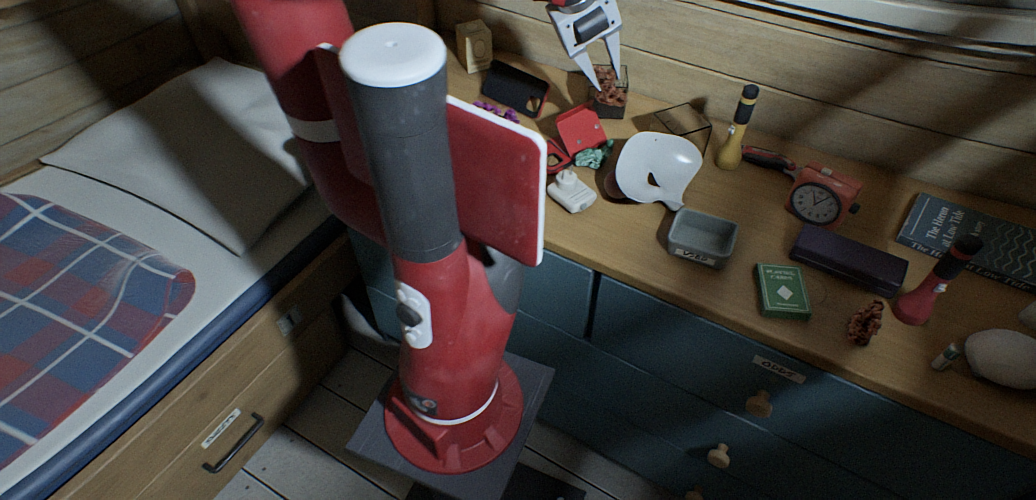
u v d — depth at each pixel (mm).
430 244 599
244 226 1412
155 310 1335
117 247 1459
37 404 1198
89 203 1577
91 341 1286
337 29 621
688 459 1281
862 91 1081
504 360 991
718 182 1126
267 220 1450
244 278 1416
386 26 497
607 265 999
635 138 1068
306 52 609
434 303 663
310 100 648
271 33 590
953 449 874
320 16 599
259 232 1430
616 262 1001
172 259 1455
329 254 1490
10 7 1513
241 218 1415
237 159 1483
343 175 730
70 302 1352
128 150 1526
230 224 1407
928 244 1000
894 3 938
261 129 1548
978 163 1068
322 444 1592
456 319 698
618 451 1430
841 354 887
